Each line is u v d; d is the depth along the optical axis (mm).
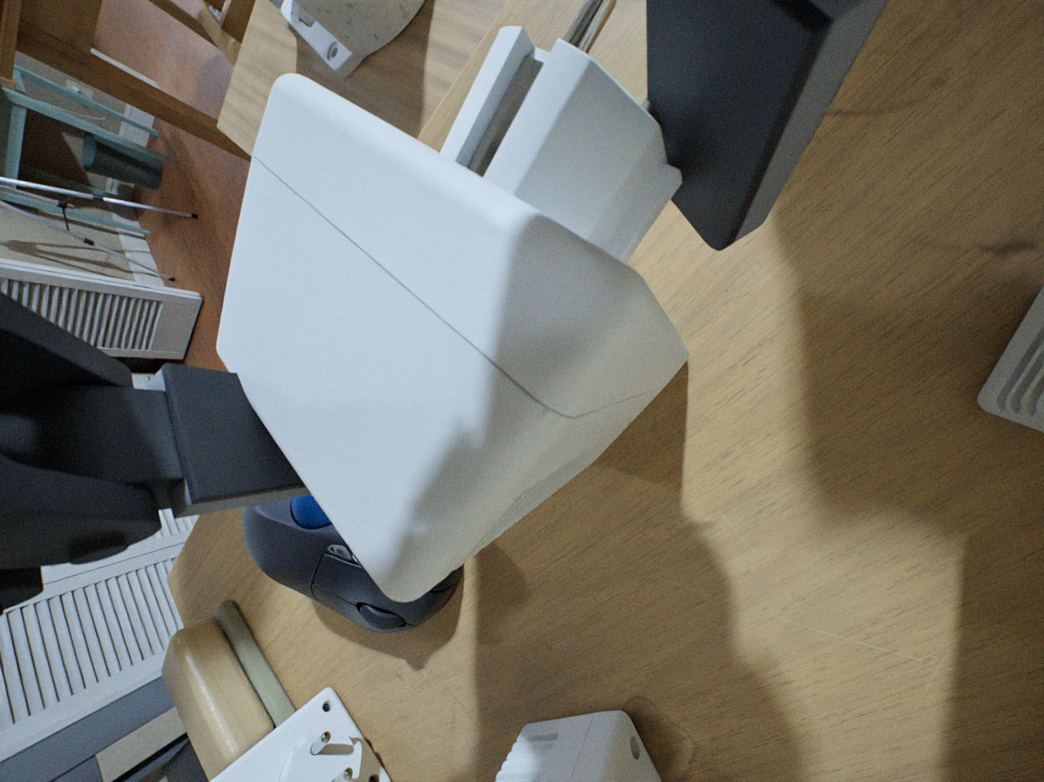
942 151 82
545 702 141
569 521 133
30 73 1705
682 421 114
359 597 144
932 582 87
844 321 93
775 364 101
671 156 53
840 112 91
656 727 121
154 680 366
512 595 146
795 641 101
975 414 82
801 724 101
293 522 144
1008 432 79
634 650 124
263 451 56
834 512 96
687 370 112
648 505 120
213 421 52
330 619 204
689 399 112
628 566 123
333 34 278
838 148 91
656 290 115
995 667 81
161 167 2179
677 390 114
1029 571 78
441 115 151
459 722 163
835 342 94
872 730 93
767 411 103
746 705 108
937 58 81
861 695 94
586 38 53
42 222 1605
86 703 1020
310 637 216
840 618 96
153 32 2229
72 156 2139
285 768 161
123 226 2201
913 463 88
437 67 264
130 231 2312
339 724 193
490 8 241
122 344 1801
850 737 95
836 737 97
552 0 126
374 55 294
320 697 198
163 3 1291
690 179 52
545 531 137
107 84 654
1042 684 77
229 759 196
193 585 297
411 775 181
